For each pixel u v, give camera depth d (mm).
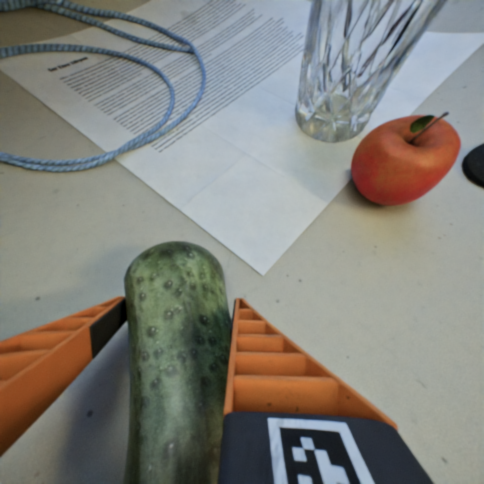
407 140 187
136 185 231
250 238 204
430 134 181
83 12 350
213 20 360
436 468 145
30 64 303
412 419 152
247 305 135
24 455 149
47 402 95
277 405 81
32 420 91
